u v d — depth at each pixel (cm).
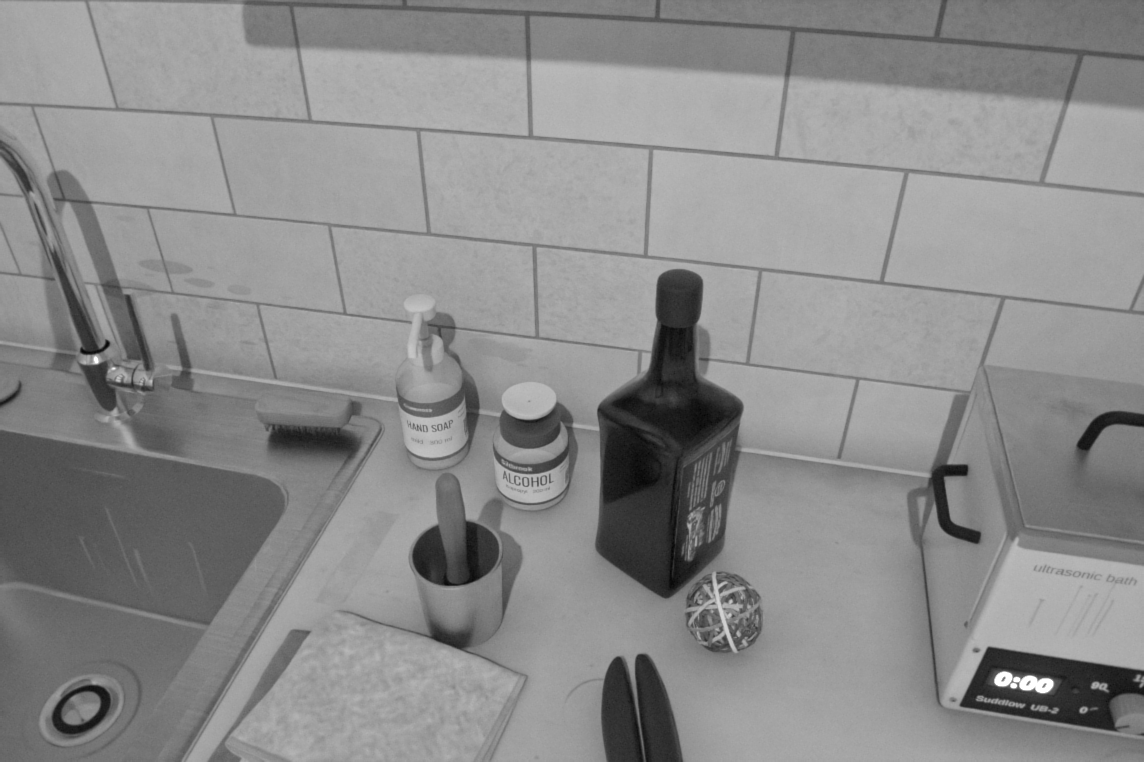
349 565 74.8
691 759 60.4
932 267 70.8
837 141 66.5
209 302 91.2
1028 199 65.7
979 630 56.5
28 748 87.2
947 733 61.5
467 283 82.3
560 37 66.7
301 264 85.4
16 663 95.6
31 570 102.9
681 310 59.5
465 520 63.5
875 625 69.3
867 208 69.1
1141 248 65.7
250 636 68.4
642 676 62.5
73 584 102.3
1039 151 63.4
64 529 96.6
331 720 61.2
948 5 59.1
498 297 82.4
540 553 75.8
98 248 90.3
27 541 99.8
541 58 68.0
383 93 72.7
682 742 61.4
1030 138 63.0
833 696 64.2
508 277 80.8
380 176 77.5
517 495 78.7
